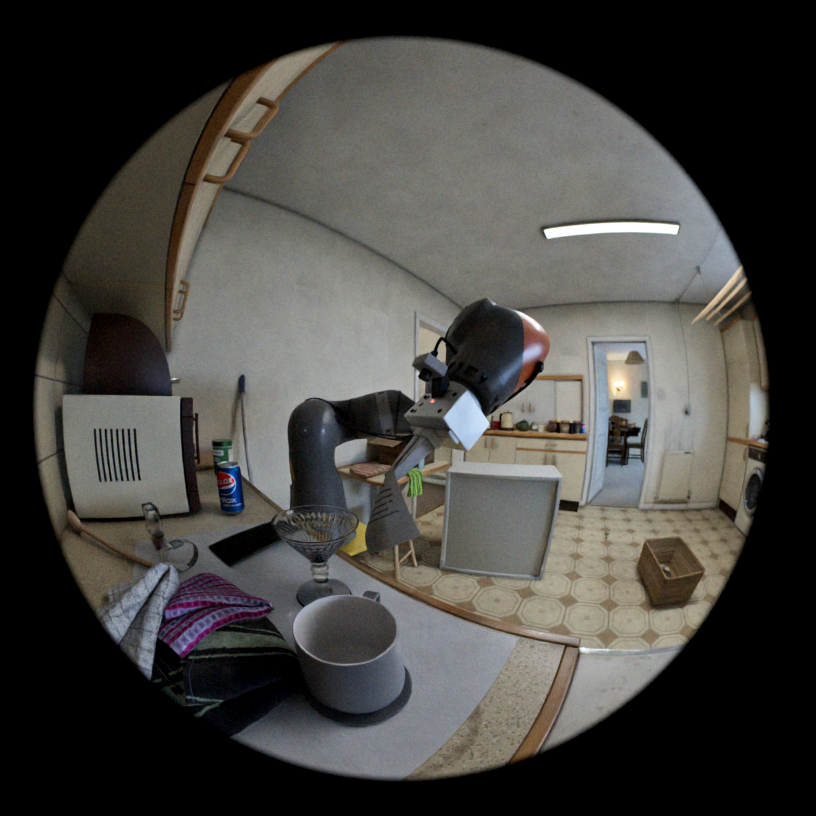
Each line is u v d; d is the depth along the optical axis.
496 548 1.486
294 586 0.286
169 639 0.077
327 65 0.255
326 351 1.639
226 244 1.013
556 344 2.737
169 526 0.342
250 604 0.184
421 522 2.472
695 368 1.485
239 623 0.155
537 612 1.011
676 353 1.673
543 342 0.361
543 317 2.824
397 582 0.324
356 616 0.174
